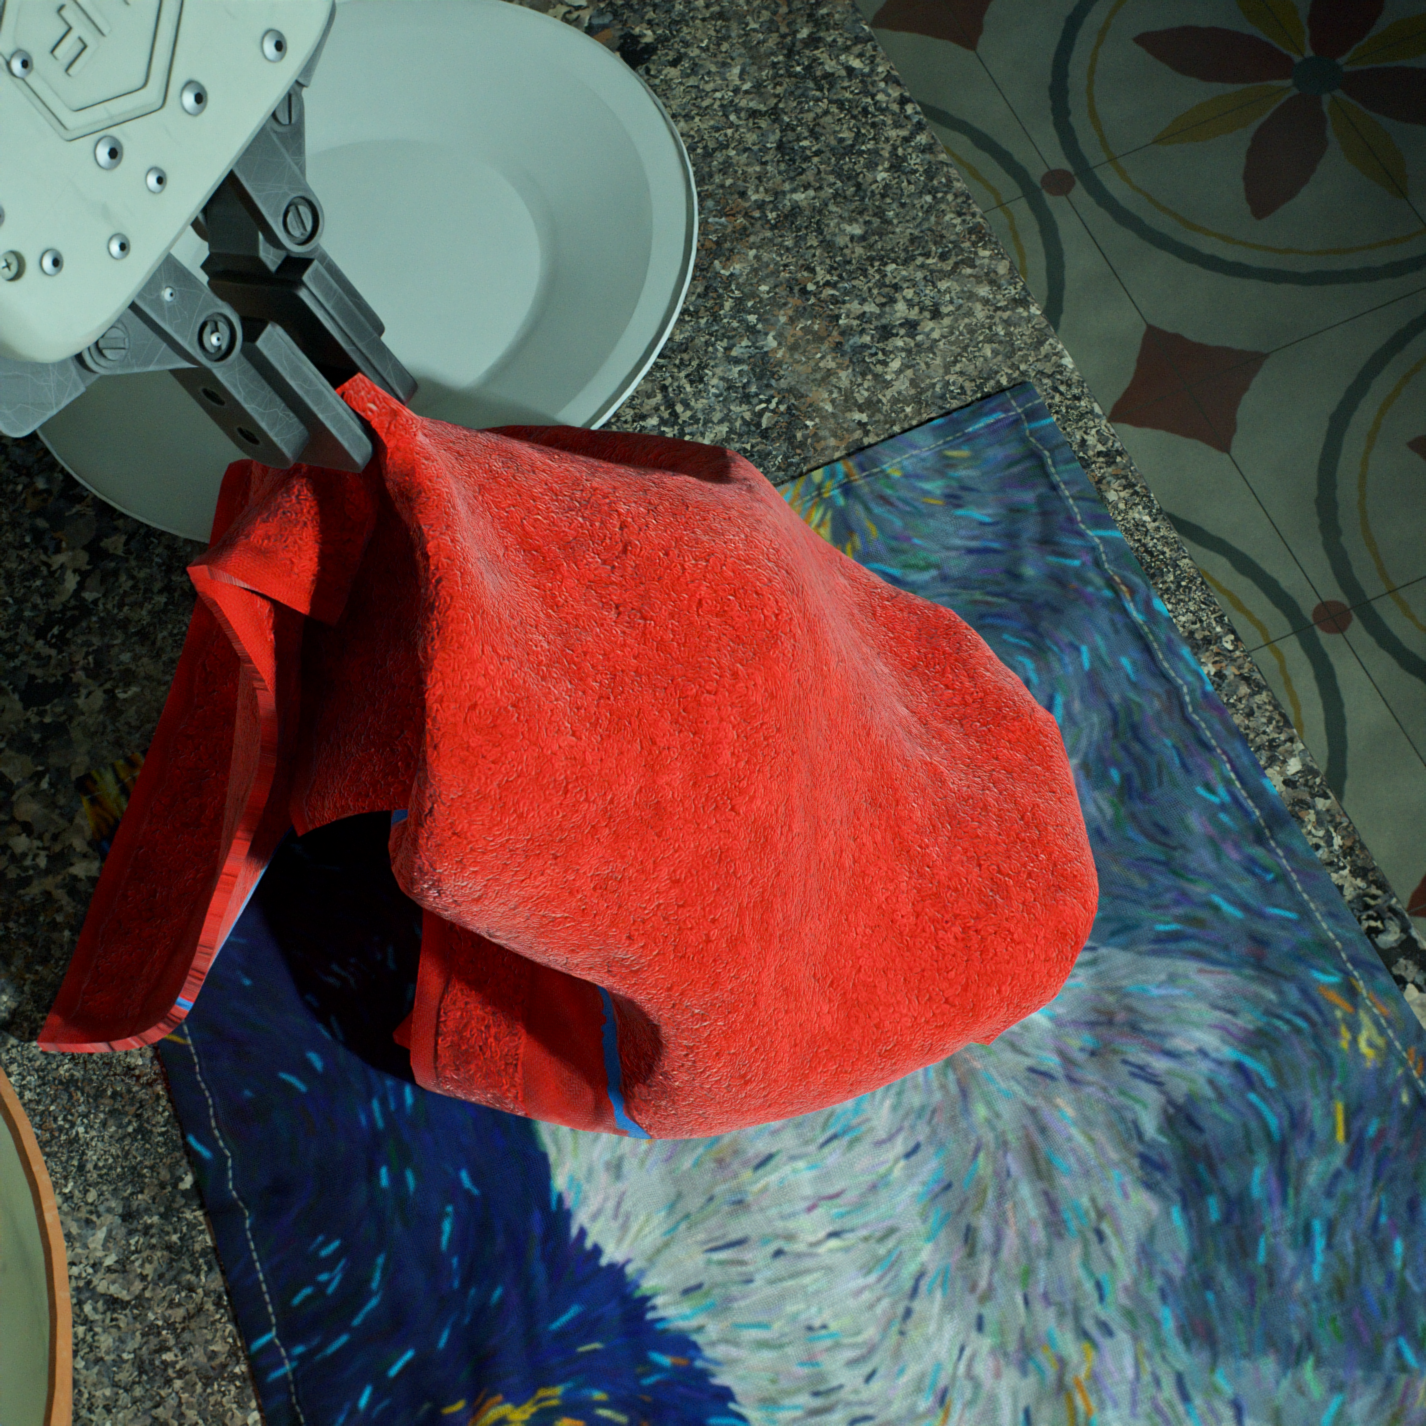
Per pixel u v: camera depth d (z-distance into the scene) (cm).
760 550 61.5
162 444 78.0
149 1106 69.4
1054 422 75.6
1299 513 180.5
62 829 73.9
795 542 64.4
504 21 83.7
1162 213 194.4
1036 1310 63.4
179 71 50.4
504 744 56.5
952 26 206.0
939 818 66.2
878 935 64.2
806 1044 63.2
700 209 81.3
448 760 56.1
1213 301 190.0
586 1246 65.8
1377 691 173.2
